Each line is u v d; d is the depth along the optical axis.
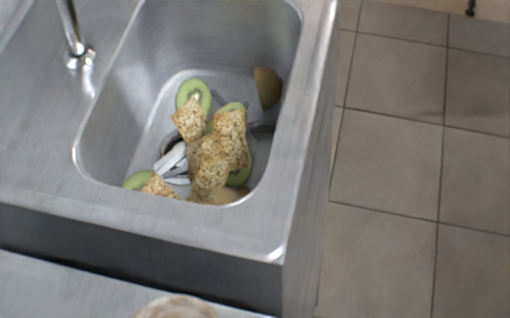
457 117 1.906
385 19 2.160
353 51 2.081
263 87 0.894
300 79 0.782
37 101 0.782
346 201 1.756
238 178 0.842
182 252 0.676
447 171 1.797
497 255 1.639
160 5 0.909
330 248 1.676
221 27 0.932
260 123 0.913
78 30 0.783
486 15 2.158
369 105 1.946
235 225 0.670
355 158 1.836
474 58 2.043
